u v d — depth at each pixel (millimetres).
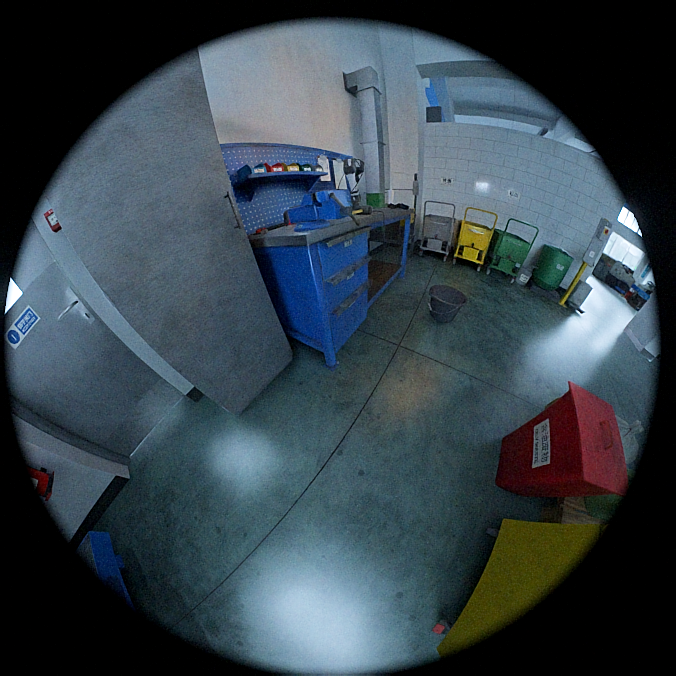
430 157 1683
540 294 1525
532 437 406
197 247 446
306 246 570
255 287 730
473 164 1369
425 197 2278
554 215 979
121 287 282
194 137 221
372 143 1066
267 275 948
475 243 1806
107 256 213
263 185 812
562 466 198
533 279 1622
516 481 371
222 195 419
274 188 882
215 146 289
